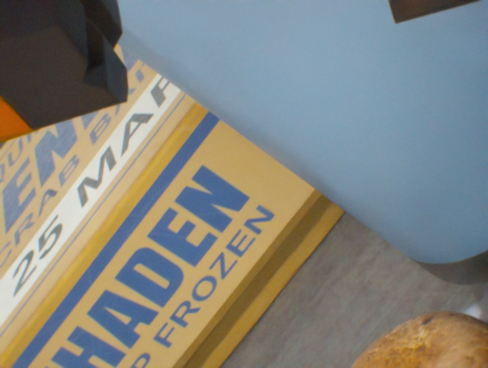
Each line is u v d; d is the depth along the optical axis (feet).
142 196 1.155
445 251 0.892
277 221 1.202
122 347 1.211
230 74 0.785
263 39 0.757
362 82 0.777
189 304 1.212
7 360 1.185
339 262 1.193
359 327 1.095
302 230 1.233
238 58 0.771
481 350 0.780
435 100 0.791
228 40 0.760
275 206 1.195
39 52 0.328
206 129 1.144
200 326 1.225
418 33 0.769
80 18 0.340
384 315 1.073
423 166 0.821
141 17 0.762
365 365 0.833
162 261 1.186
